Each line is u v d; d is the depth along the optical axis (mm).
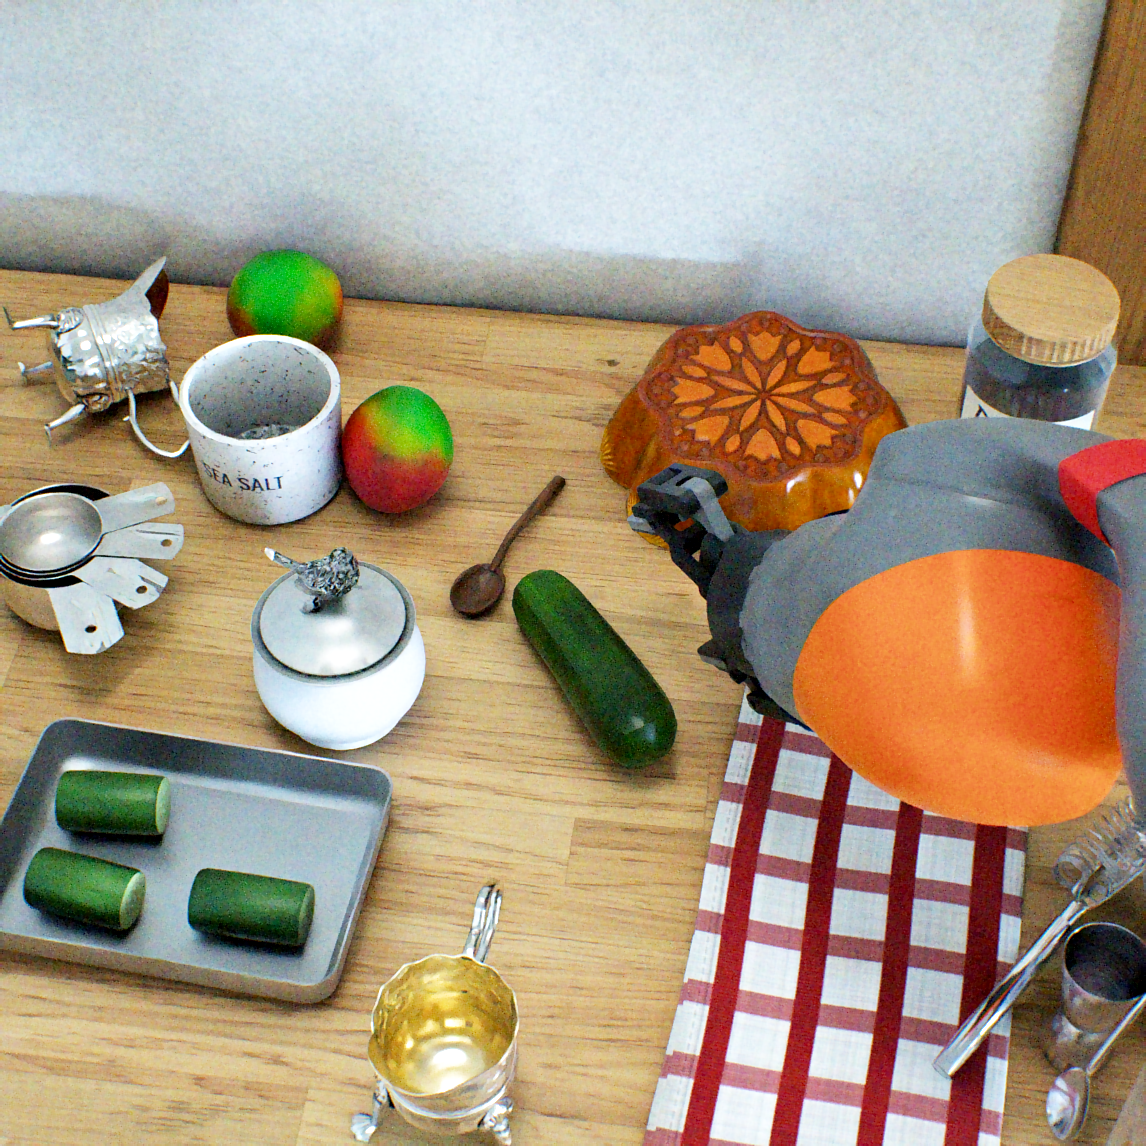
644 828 1119
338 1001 1051
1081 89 1219
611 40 1236
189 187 1364
